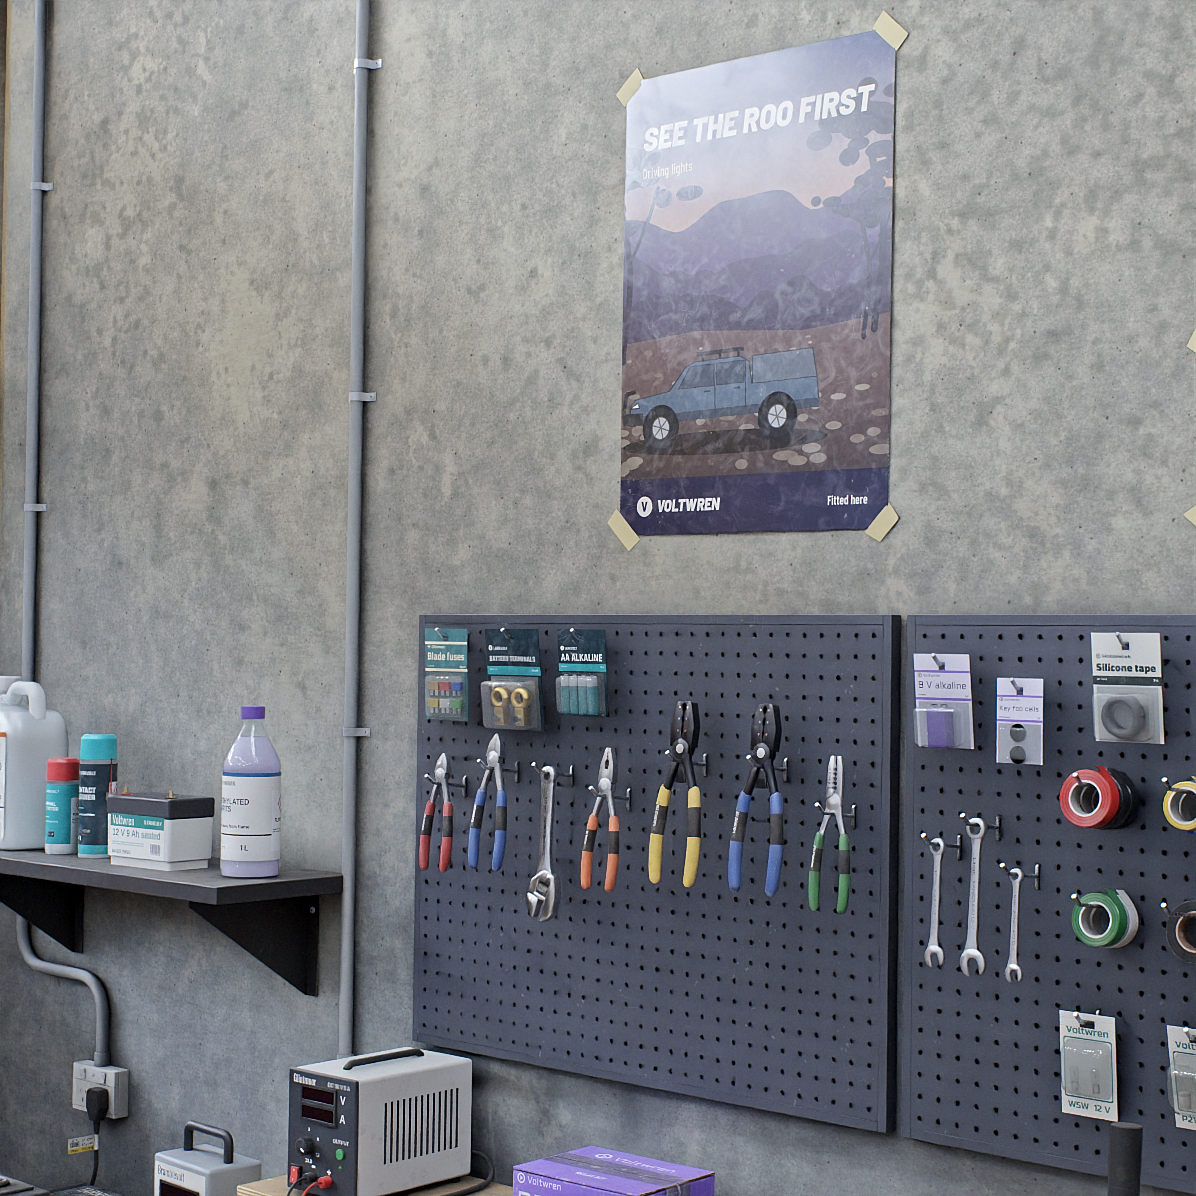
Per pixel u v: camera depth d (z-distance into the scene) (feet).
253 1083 10.658
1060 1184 7.620
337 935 10.263
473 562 9.706
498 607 9.591
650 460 9.000
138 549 11.422
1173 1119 7.257
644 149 9.069
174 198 11.291
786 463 8.517
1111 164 7.591
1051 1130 7.569
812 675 8.323
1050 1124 7.572
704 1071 8.633
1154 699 7.216
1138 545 7.481
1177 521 7.384
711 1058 8.610
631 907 8.918
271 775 9.972
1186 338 7.379
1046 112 7.774
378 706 10.111
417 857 9.798
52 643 11.940
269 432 10.709
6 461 12.300
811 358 8.448
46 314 12.066
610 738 9.022
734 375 8.708
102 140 11.745
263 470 10.733
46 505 12.011
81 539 11.779
